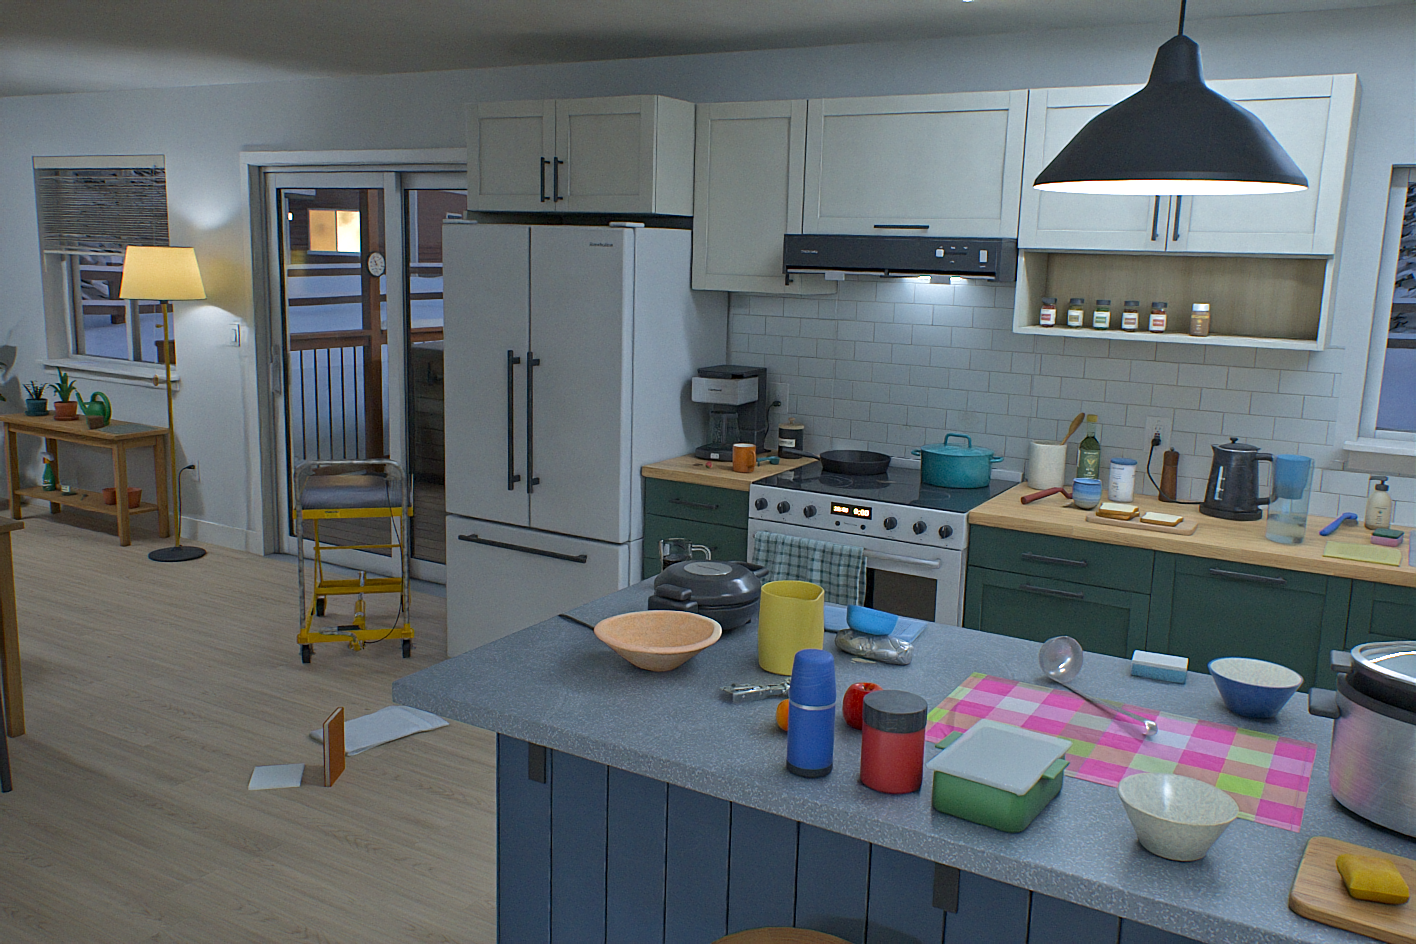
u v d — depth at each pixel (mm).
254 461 6312
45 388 7214
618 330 4113
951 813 1662
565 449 4304
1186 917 1454
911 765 1720
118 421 6813
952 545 3697
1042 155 3720
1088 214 3682
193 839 3384
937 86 4191
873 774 1731
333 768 3741
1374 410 3756
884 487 4009
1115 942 1776
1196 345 3869
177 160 6311
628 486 4237
